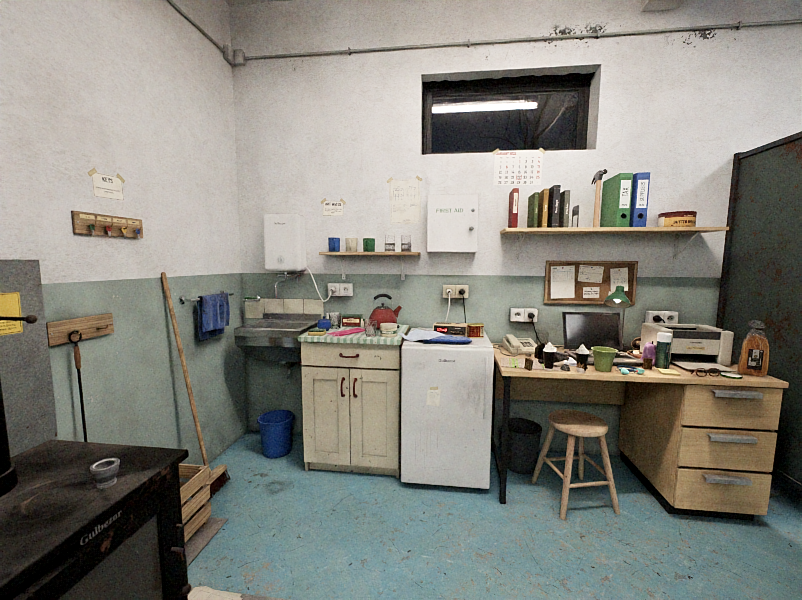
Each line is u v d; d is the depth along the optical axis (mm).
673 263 2298
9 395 1237
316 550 1650
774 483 2169
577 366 1839
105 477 857
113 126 1631
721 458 1782
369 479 2187
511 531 1772
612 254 2336
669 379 1760
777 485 2150
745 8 2099
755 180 2047
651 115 2220
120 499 827
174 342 2023
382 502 1980
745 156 2107
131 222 1714
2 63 1224
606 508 1941
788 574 1536
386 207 2480
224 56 2399
